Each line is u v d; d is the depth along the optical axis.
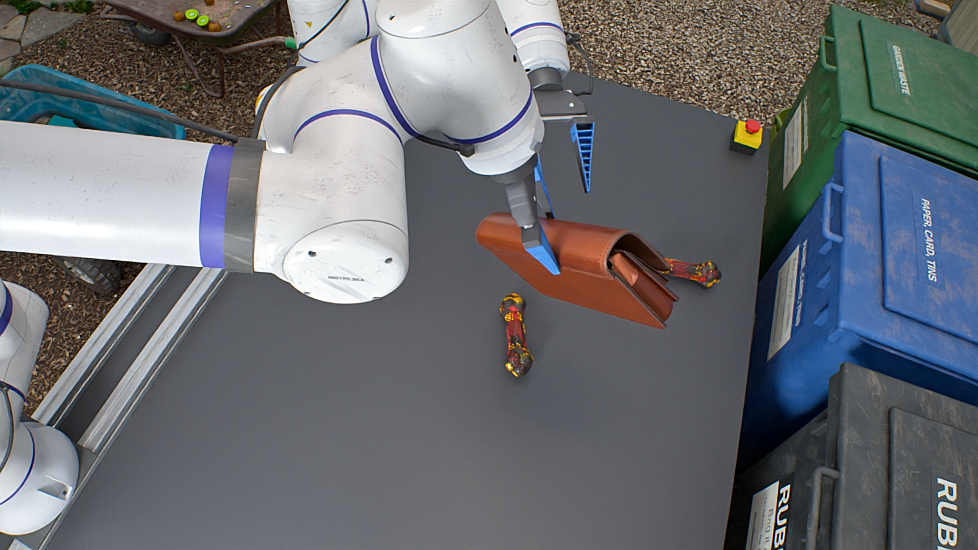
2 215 0.364
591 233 0.690
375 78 0.497
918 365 1.007
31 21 3.002
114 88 2.702
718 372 1.190
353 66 0.504
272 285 1.244
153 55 2.850
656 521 1.017
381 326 1.204
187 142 0.424
